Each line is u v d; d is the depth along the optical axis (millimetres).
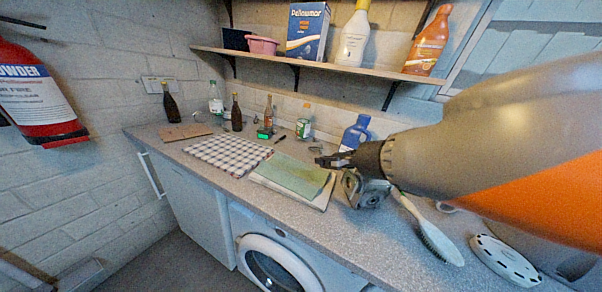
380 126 763
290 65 741
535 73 109
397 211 486
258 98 1042
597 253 98
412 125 700
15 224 530
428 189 171
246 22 864
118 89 649
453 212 496
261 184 503
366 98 742
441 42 484
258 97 1038
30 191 536
